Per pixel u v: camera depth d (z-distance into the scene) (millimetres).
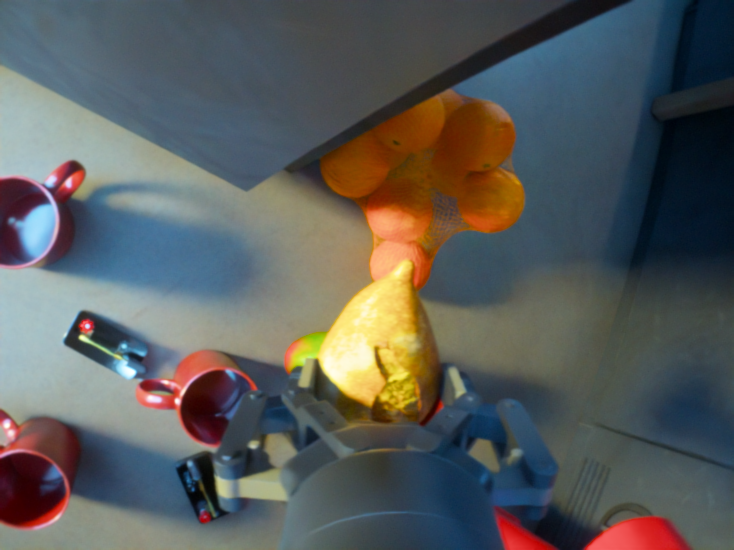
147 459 491
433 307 648
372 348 238
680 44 923
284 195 551
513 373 719
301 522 129
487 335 692
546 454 183
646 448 648
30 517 371
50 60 301
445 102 501
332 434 182
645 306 756
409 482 130
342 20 155
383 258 543
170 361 501
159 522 497
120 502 477
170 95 287
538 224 730
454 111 472
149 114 342
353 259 593
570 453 780
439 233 648
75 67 298
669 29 909
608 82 806
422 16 138
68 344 443
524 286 721
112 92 323
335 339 254
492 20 128
